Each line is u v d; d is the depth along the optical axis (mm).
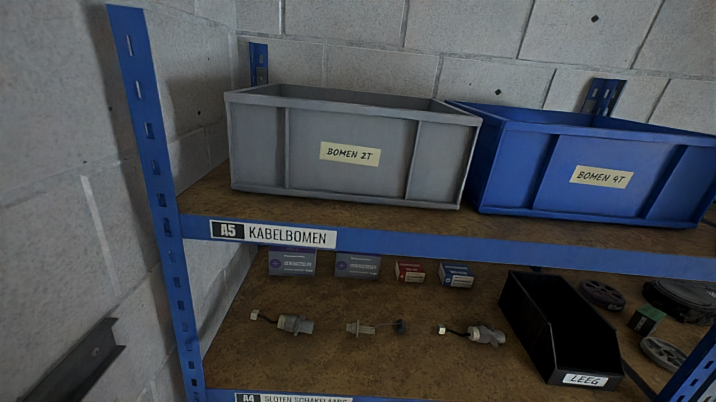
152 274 501
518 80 822
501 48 789
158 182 395
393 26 767
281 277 880
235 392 577
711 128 881
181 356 531
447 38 779
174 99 519
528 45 787
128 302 450
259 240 435
